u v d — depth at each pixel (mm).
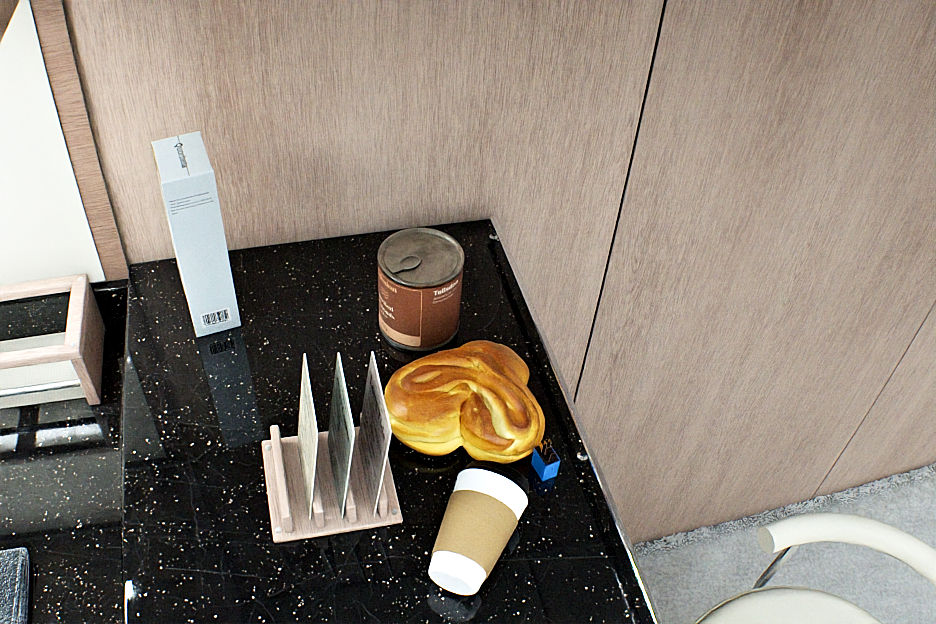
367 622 664
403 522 733
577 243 1107
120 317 974
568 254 1118
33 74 737
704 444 1589
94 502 809
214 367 842
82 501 808
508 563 710
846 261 1283
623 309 1229
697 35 909
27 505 798
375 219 995
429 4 810
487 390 787
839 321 1403
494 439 755
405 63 853
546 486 768
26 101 754
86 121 793
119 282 948
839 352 1479
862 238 1251
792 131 1050
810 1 904
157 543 699
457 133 934
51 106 767
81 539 778
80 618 720
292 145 891
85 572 753
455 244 855
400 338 867
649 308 1243
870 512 1921
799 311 1349
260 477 755
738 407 1521
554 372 834
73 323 855
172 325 879
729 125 1018
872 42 968
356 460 769
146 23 745
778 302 1315
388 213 994
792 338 1402
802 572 1802
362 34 816
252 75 818
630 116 973
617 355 1308
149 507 723
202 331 865
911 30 966
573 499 759
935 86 1048
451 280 821
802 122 1042
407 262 834
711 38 916
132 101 801
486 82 894
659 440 1532
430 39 839
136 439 773
